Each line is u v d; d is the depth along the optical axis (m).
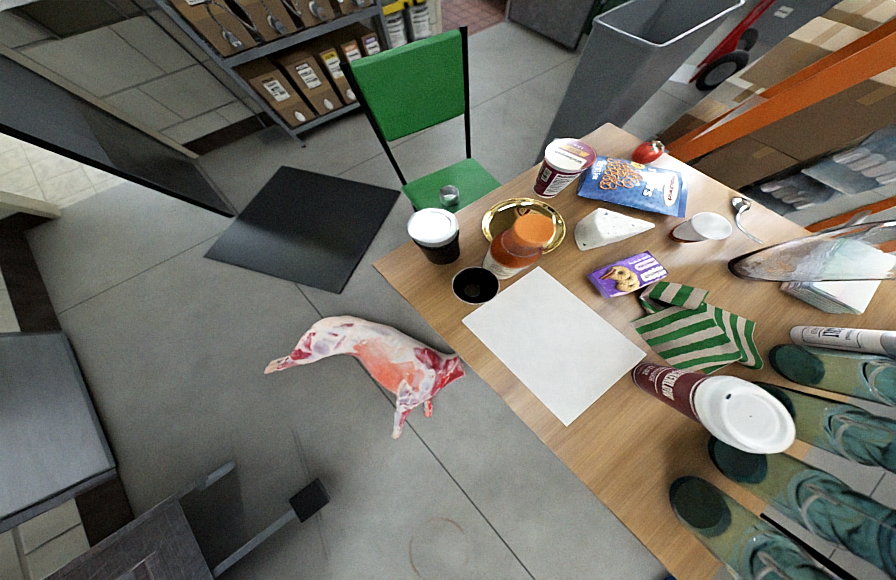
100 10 0.871
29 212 1.206
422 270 0.377
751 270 0.330
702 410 0.210
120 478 0.862
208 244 1.210
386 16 1.270
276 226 1.221
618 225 0.326
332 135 1.481
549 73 1.673
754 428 0.200
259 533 0.801
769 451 0.190
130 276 1.152
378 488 0.841
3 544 0.638
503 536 0.790
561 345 0.332
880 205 0.696
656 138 1.159
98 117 1.002
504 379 0.318
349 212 1.246
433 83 0.520
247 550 0.717
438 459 0.869
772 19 1.673
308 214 1.245
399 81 0.482
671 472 0.279
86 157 0.756
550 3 1.630
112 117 1.094
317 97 1.273
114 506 0.809
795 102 0.475
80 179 1.380
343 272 1.122
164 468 0.871
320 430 0.907
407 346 0.879
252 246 1.180
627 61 0.614
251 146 1.457
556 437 0.293
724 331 0.323
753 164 0.974
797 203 1.000
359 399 0.944
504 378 0.318
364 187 1.304
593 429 0.296
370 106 0.504
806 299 0.343
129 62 1.004
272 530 0.733
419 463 0.865
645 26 0.759
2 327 0.938
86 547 0.719
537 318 0.346
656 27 0.764
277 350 1.016
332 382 0.968
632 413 0.301
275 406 0.939
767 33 1.731
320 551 0.783
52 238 1.237
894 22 0.502
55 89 0.928
